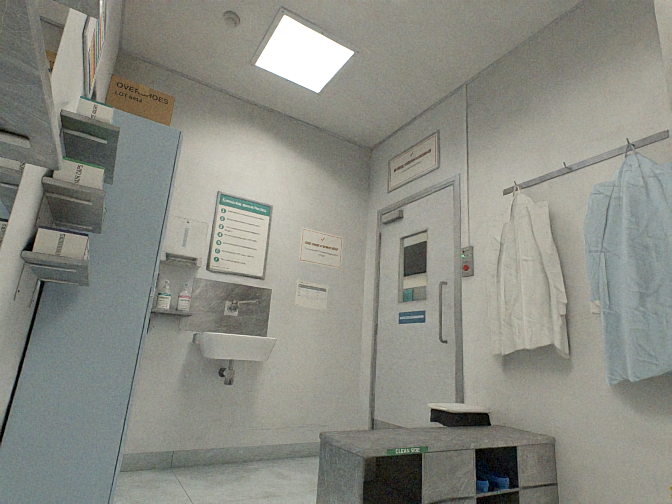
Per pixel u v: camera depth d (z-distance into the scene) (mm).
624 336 1716
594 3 2200
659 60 1866
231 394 2817
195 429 2655
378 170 3764
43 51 373
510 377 2198
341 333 3383
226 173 3105
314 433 3089
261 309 3046
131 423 2474
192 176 2959
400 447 1456
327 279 3409
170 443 2564
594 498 1755
